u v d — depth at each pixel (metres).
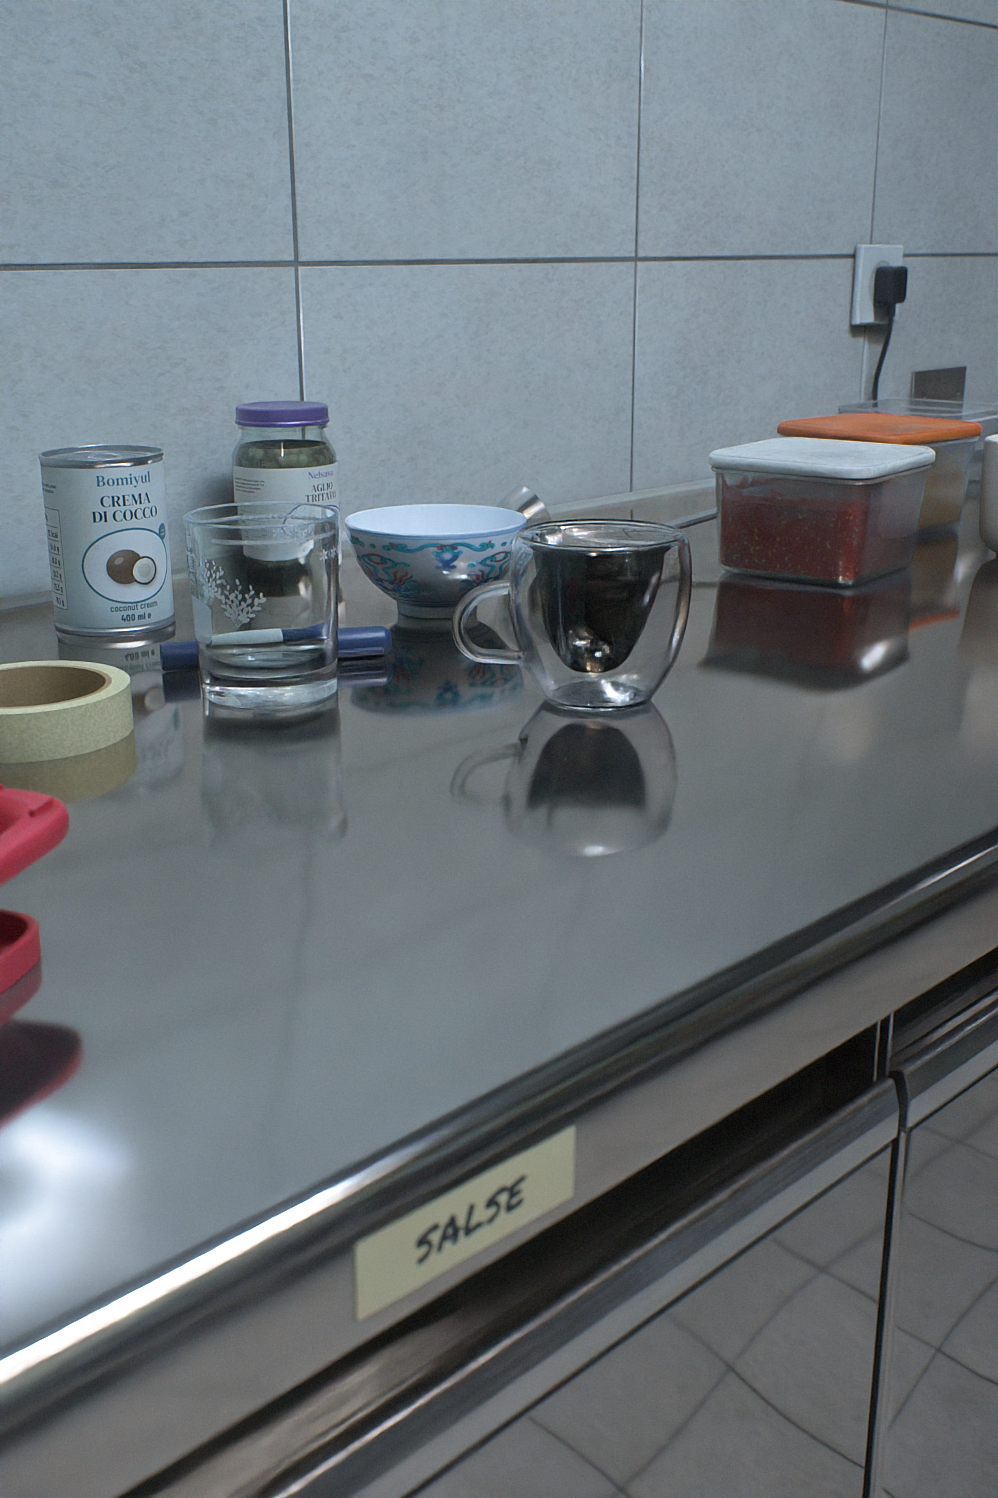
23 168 1.009
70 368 1.063
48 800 0.516
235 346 1.153
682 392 1.533
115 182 1.057
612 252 1.419
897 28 1.656
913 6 1.668
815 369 1.684
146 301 1.093
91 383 1.076
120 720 0.765
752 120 1.519
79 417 1.075
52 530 0.965
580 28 1.331
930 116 1.736
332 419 1.232
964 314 1.880
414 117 1.225
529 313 1.361
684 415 1.543
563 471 1.435
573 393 1.423
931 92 1.727
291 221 1.165
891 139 1.692
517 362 1.363
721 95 1.478
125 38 1.040
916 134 1.724
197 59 1.081
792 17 1.528
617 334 1.448
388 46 1.193
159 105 1.068
